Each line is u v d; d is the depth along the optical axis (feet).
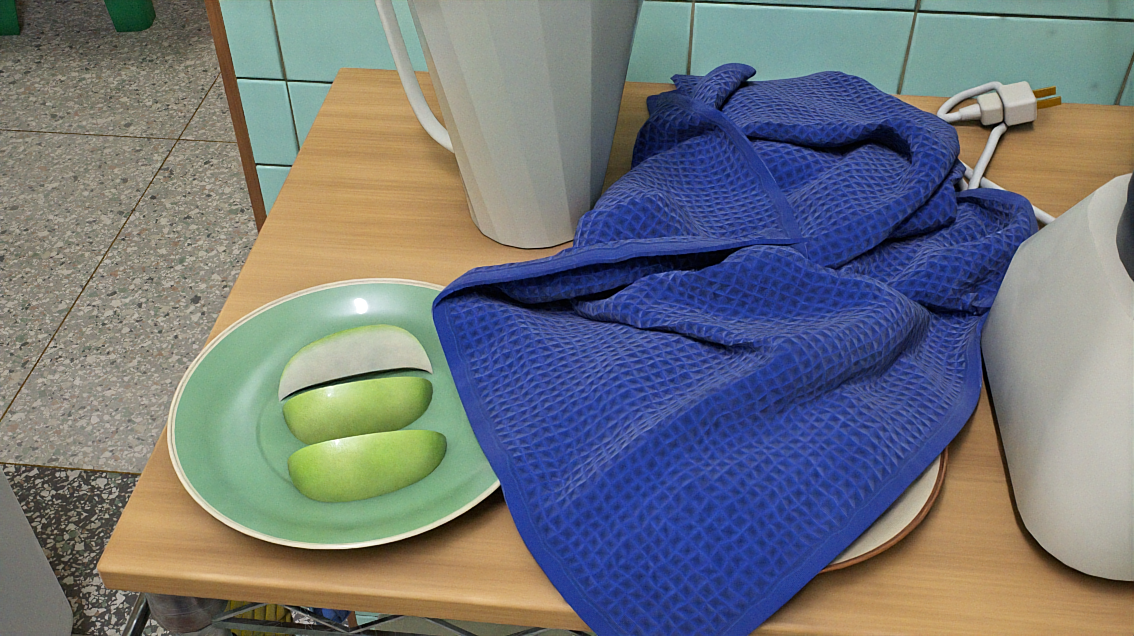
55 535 5.229
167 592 1.734
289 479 1.806
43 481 5.462
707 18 2.723
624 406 1.776
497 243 2.271
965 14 2.656
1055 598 1.662
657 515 1.654
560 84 1.950
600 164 2.187
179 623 1.824
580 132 2.060
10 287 6.500
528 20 1.836
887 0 2.647
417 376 1.971
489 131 2.036
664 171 2.345
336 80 2.728
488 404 1.878
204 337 6.187
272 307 2.035
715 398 1.700
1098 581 1.683
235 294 2.164
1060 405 1.602
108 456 5.574
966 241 2.155
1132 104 2.755
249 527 1.682
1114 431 1.528
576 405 1.813
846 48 2.736
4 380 5.958
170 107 7.876
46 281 6.536
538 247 2.252
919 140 2.175
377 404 1.851
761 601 1.599
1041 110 2.612
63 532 5.241
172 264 6.640
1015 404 1.768
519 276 1.959
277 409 1.917
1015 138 2.530
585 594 1.652
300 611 1.772
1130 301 1.548
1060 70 2.717
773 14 2.699
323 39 2.867
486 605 1.670
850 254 2.109
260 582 1.695
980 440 1.885
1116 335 1.537
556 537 1.686
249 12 2.839
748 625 1.607
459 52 1.920
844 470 1.685
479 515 1.779
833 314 1.879
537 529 1.695
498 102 1.976
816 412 1.758
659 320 1.906
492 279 1.964
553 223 2.209
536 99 1.966
